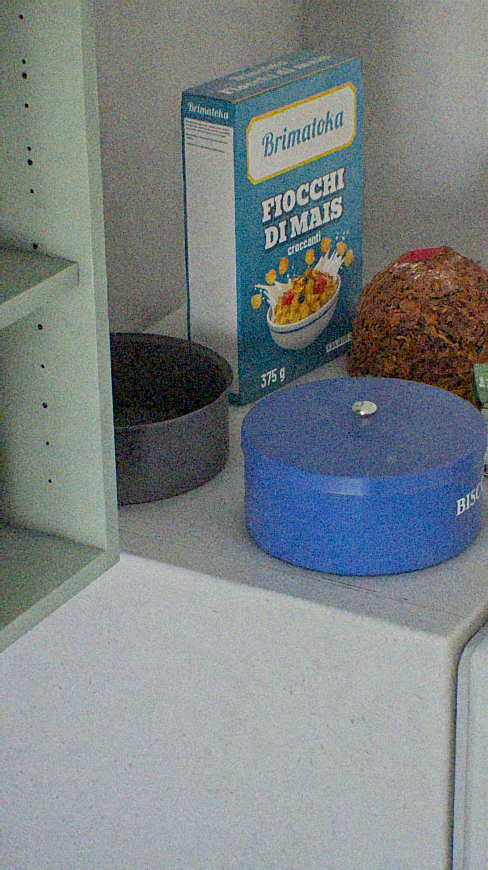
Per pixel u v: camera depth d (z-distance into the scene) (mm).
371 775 1697
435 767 1661
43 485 1676
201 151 1923
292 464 1686
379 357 1997
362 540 1687
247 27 2310
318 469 1677
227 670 1731
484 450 1730
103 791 1855
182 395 1975
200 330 2000
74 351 1609
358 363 2018
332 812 1732
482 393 1845
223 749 1766
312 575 1705
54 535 1690
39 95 1536
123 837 1864
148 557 1737
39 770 1885
